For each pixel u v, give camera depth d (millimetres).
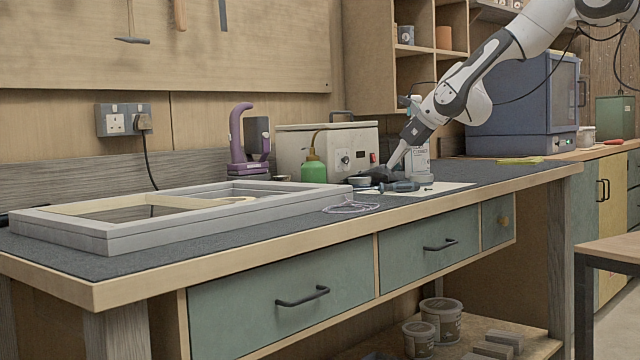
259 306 976
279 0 1905
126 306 811
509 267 2557
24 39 1307
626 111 3411
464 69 1402
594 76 3835
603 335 2706
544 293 2459
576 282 1324
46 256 899
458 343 2249
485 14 2869
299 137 1747
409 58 2328
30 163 1327
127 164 1511
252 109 1861
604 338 2670
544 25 1343
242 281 946
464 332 2361
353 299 1172
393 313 2514
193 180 1670
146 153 1513
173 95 1636
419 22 2278
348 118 2235
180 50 1621
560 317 2221
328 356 2188
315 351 2131
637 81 3662
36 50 1327
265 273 985
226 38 1743
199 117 1705
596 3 1232
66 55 1380
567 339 2236
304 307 1062
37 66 1330
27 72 1314
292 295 1037
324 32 2079
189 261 843
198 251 883
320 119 2112
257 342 976
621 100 3352
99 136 1453
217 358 912
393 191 1473
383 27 2053
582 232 2589
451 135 2851
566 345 2229
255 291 969
